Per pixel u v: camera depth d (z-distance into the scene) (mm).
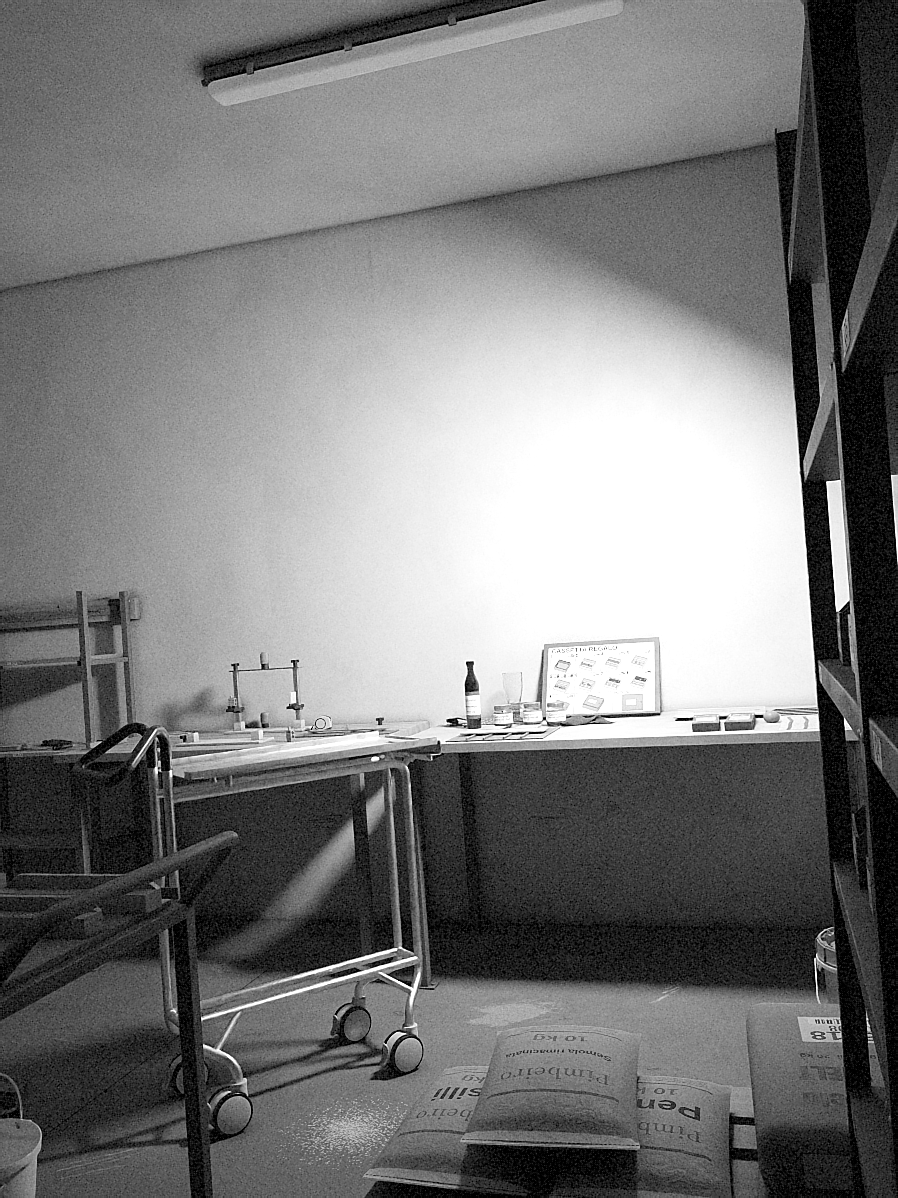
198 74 3211
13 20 2866
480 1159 1997
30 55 3042
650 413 4119
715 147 3982
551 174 4126
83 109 3371
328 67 3066
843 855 1515
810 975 3468
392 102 3468
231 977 3858
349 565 4492
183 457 4724
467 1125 2087
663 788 4111
